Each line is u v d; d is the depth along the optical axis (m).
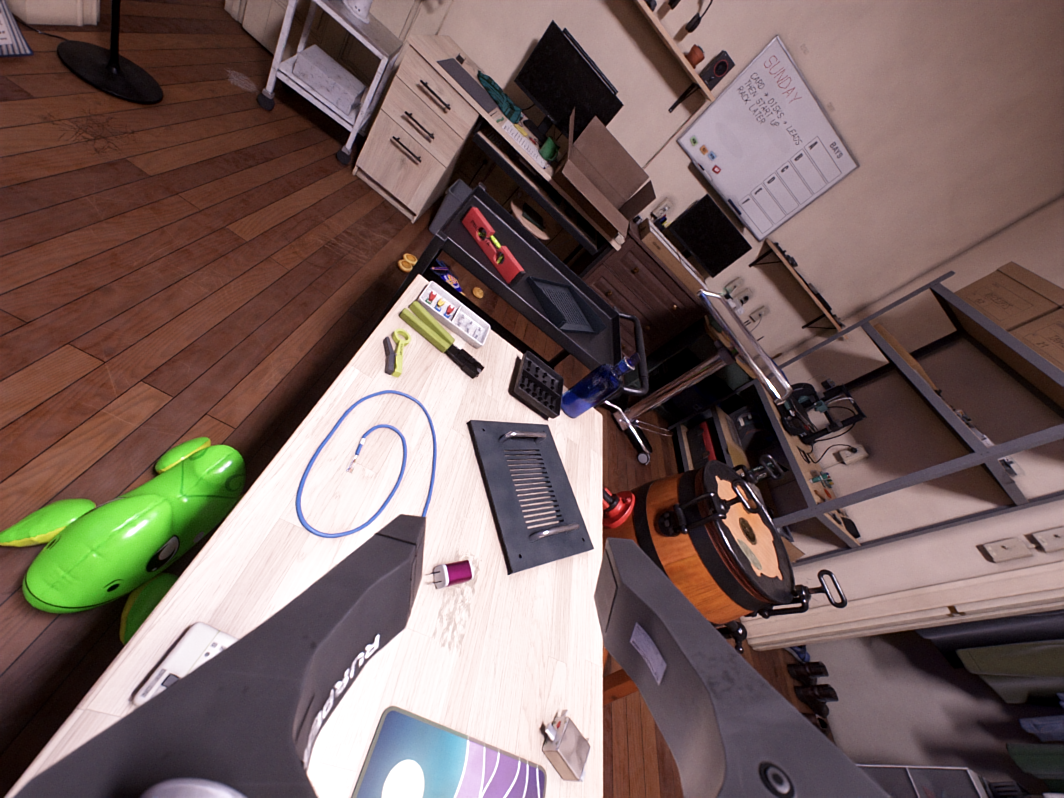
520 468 0.777
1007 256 2.454
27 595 0.702
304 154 2.068
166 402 1.111
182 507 0.873
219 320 1.327
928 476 1.753
